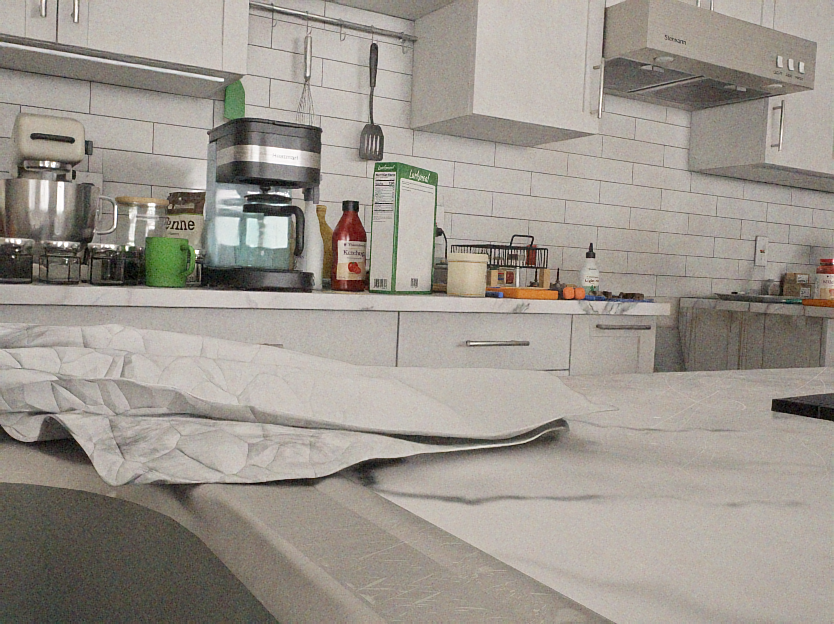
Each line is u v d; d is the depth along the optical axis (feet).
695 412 1.127
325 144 7.654
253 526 0.534
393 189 5.925
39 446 0.719
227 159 5.376
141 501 0.653
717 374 1.622
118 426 0.668
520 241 8.891
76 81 6.520
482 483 0.691
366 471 0.713
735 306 9.538
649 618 0.429
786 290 11.092
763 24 9.076
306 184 5.567
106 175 6.680
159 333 0.875
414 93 8.041
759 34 8.213
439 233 8.168
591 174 9.349
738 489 0.711
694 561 0.521
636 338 7.193
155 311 5.030
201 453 0.657
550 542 0.545
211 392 0.811
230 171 5.324
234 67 6.076
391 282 5.949
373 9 7.764
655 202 9.900
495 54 7.302
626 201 9.655
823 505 0.671
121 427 0.668
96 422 0.666
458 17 7.392
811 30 9.560
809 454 0.876
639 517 0.612
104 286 4.892
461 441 0.833
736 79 8.449
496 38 7.296
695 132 10.075
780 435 0.981
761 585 0.484
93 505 0.679
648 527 0.588
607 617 0.428
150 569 0.639
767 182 10.946
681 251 10.187
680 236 10.161
